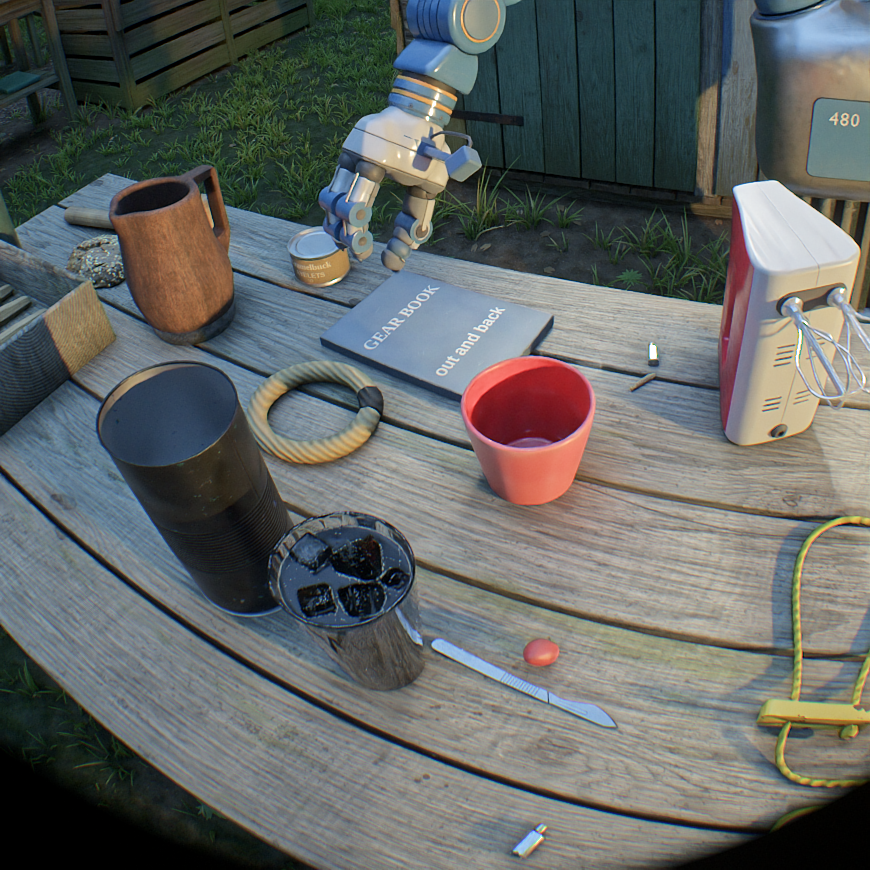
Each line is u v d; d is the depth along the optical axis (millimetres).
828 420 549
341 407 668
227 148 3162
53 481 544
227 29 4312
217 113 3598
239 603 416
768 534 450
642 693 341
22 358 633
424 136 624
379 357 705
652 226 2235
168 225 703
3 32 5271
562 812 258
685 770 272
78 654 363
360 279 865
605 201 2412
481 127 2439
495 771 296
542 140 2350
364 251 608
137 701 333
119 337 769
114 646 379
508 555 478
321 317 797
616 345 704
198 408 458
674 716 317
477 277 848
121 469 361
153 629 402
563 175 2364
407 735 328
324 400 678
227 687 359
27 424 616
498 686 364
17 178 3050
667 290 1916
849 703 282
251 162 2939
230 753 303
